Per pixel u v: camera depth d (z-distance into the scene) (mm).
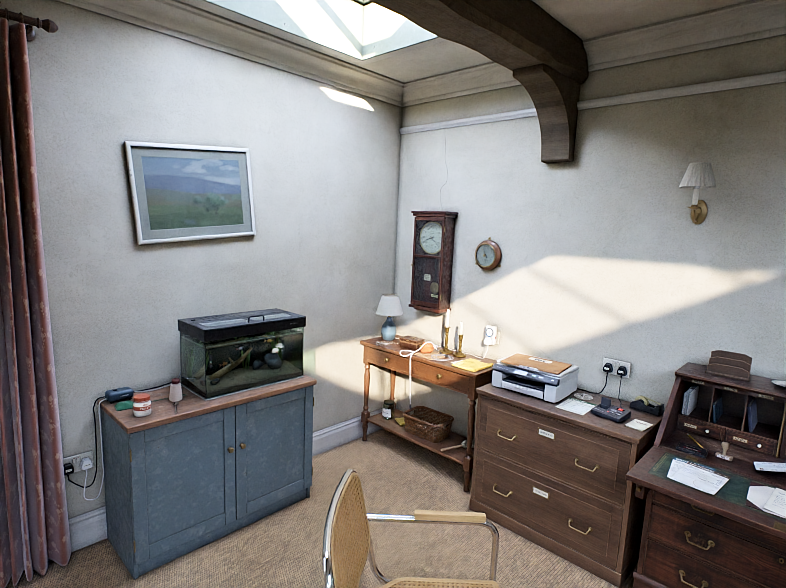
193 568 2277
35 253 1969
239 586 2177
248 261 2860
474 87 3141
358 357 3641
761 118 2150
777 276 2156
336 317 3426
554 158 2759
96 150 2218
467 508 2858
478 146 3186
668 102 2399
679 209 2403
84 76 2146
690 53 2318
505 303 3138
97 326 2319
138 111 2323
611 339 2685
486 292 3233
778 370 2180
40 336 2045
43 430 2157
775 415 2175
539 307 2973
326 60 2952
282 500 2766
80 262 2231
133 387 2478
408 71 3181
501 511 2697
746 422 2161
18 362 2062
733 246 2260
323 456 3418
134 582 2175
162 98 2394
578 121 2716
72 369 2266
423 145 3509
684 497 1694
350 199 3373
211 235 2650
